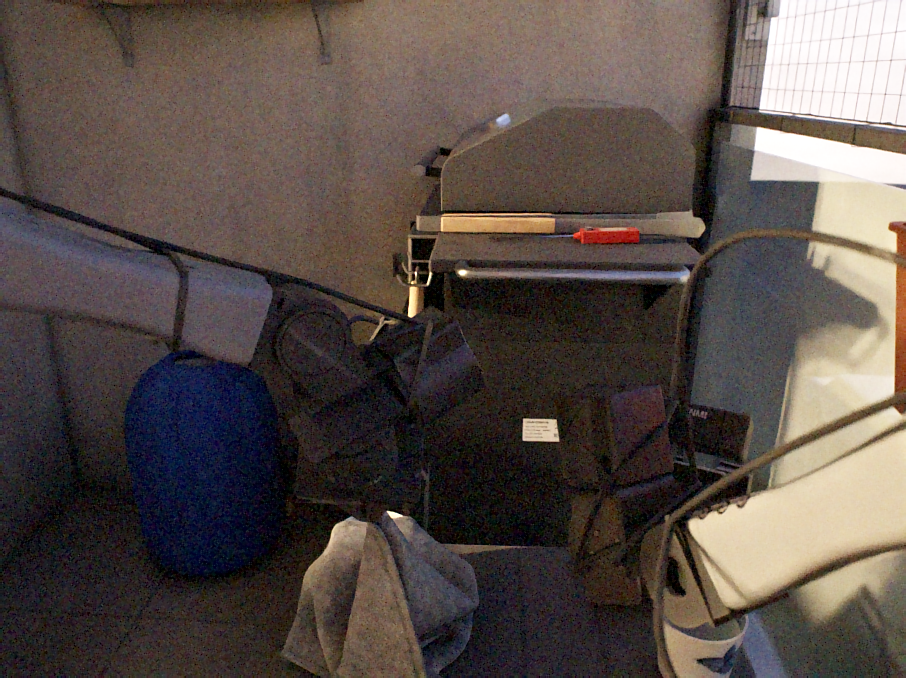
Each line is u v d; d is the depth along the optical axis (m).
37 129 1.706
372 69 1.630
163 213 1.762
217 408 1.564
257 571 1.714
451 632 0.716
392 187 1.717
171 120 1.687
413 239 1.129
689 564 0.384
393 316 0.501
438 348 0.525
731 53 1.545
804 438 0.284
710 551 0.369
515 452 1.221
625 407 0.451
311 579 0.750
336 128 1.677
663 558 0.359
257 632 1.521
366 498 0.589
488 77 1.625
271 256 1.787
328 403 0.484
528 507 1.255
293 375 0.466
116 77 1.658
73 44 1.637
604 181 1.065
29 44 1.640
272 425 1.687
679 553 0.388
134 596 1.620
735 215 1.702
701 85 1.609
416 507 1.265
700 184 1.682
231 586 1.660
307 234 1.764
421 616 0.675
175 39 1.625
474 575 0.764
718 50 1.582
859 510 0.286
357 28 1.602
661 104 1.627
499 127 1.163
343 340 0.475
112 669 1.412
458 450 1.224
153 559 1.750
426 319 0.542
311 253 1.780
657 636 0.307
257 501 1.673
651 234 1.028
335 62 1.628
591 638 0.736
